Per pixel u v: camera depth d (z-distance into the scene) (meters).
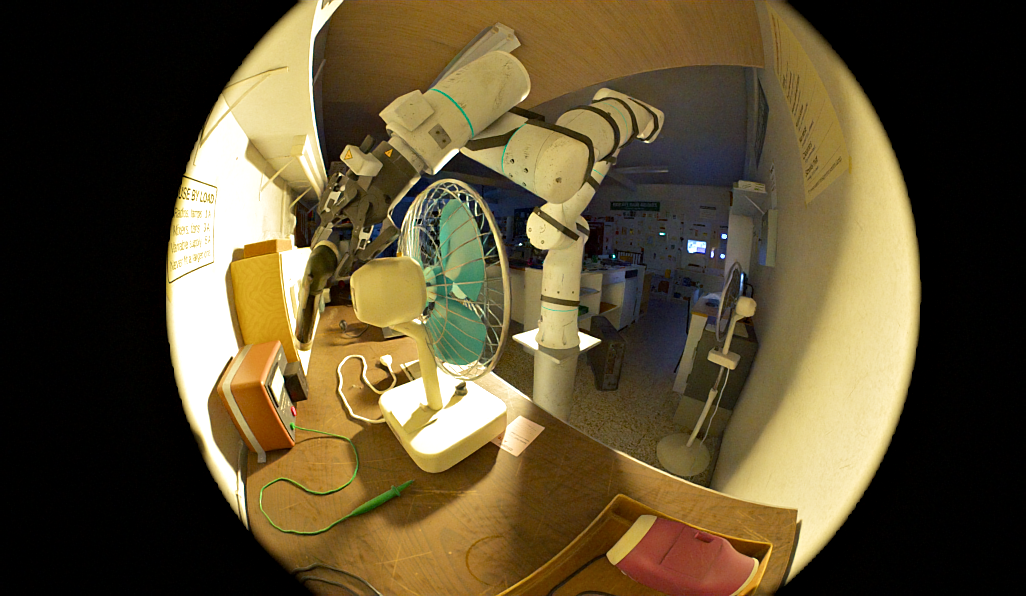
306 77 0.120
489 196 9.121
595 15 0.491
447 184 6.597
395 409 0.333
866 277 0.109
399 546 0.127
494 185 6.273
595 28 0.582
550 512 0.228
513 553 0.159
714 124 1.866
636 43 0.632
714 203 4.325
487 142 0.265
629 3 0.370
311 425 0.257
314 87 0.454
